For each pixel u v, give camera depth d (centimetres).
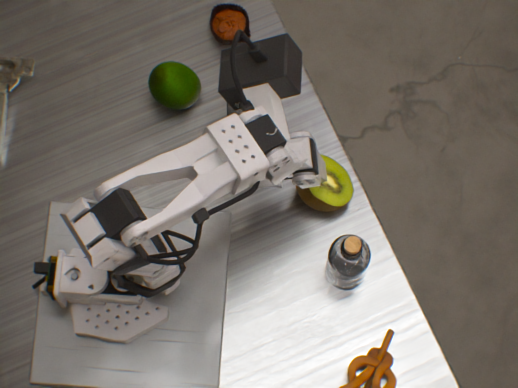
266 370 117.8
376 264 120.8
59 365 117.2
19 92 126.4
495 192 217.3
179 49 127.7
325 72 224.2
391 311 119.4
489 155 219.3
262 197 122.9
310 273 120.6
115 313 117.1
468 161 219.0
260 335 118.8
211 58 127.4
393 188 217.6
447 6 228.0
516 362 208.3
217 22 126.5
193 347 117.6
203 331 118.1
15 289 120.3
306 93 126.2
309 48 225.7
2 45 128.0
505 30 226.5
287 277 120.5
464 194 217.2
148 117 125.5
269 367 117.9
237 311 119.5
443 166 218.8
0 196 123.1
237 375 117.7
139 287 110.1
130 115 125.6
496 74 223.9
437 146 219.9
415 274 213.0
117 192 95.3
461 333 209.9
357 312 119.4
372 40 226.1
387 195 217.3
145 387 116.5
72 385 116.6
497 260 213.6
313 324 119.1
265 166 98.7
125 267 98.4
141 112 125.7
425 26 226.9
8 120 125.5
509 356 208.6
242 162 98.5
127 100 126.1
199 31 128.3
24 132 125.1
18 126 125.3
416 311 119.4
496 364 208.2
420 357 118.1
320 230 121.9
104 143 124.7
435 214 216.2
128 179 96.5
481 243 214.6
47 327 118.3
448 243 214.6
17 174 123.8
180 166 98.0
